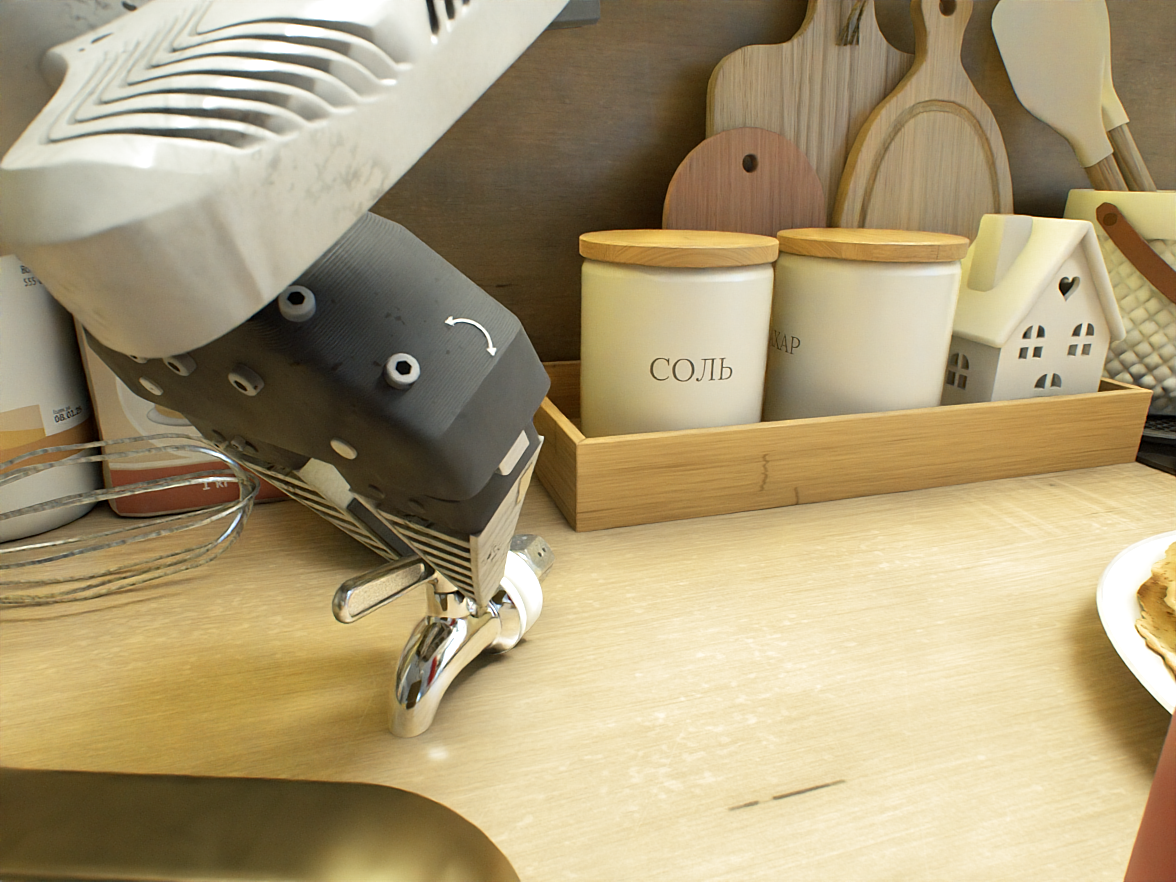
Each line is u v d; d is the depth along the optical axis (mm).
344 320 140
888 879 192
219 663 271
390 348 142
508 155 466
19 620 294
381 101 90
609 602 313
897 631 296
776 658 278
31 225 72
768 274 383
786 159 480
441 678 240
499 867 92
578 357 520
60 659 271
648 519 381
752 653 281
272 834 84
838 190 502
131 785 91
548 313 504
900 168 501
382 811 89
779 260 440
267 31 82
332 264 144
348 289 142
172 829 85
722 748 234
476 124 455
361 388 138
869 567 343
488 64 103
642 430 387
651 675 268
